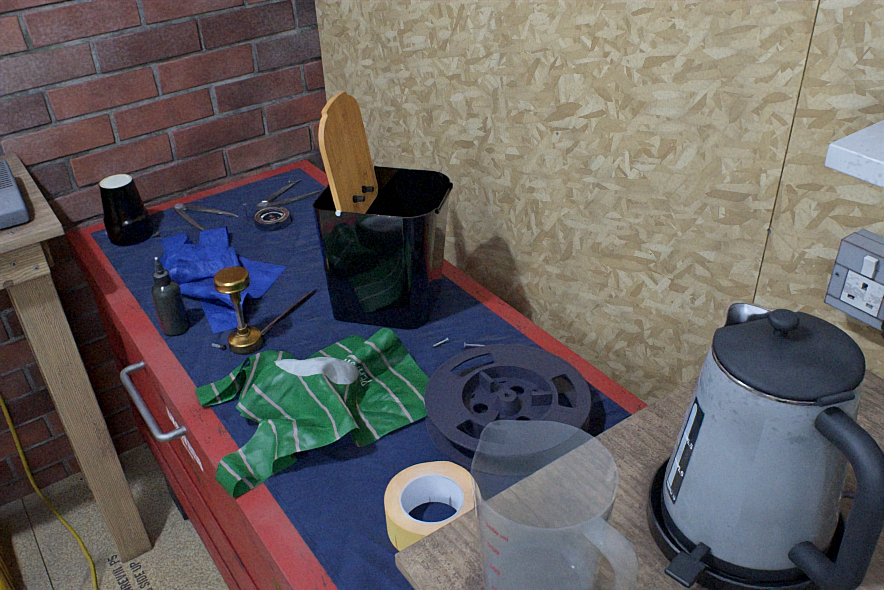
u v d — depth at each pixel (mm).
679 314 1210
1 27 1497
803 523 673
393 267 1301
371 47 1692
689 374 1238
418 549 772
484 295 1455
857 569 612
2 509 1944
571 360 1294
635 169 1178
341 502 1068
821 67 884
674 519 744
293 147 1972
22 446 1914
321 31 1857
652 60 1079
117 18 1608
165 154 1793
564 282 1423
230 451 1156
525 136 1367
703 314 1168
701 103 1037
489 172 1494
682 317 1207
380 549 1003
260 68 1828
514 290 1567
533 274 1494
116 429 2046
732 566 707
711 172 1064
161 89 1727
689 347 1217
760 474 653
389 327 1382
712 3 970
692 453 703
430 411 1146
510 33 1303
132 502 1735
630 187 1200
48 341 1458
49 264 1395
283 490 1090
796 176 959
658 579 734
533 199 1411
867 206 897
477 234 1607
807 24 879
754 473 655
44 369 1478
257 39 1800
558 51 1225
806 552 673
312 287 1496
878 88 839
